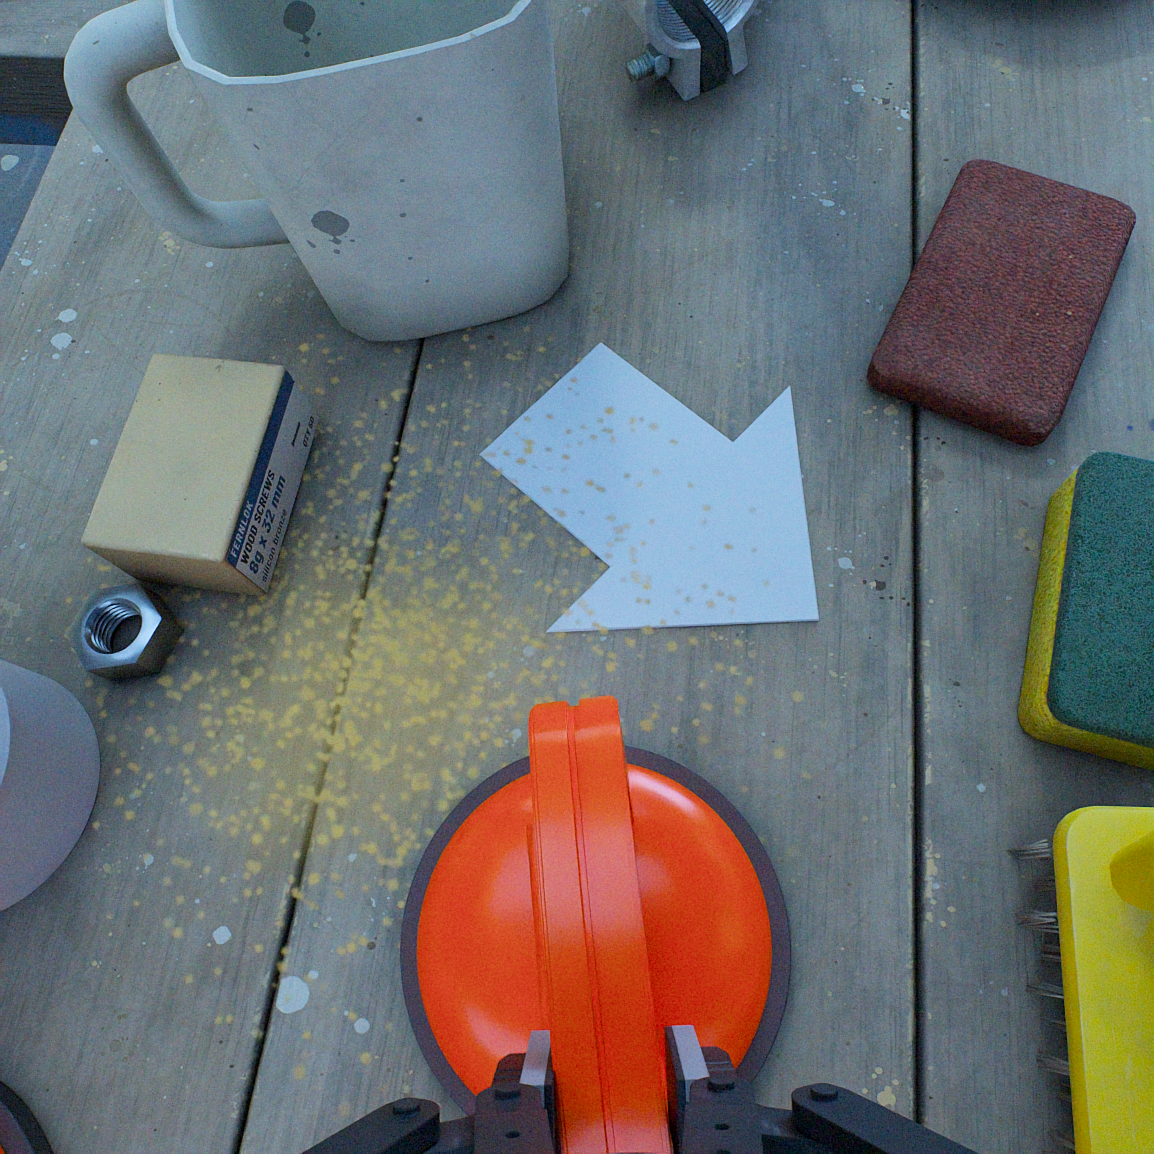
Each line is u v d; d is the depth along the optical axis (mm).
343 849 297
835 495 333
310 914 290
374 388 363
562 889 195
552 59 287
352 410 360
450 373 363
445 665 318
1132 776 290
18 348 382
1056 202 353
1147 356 346
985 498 328
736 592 320
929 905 280
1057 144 386
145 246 398
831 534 327
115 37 274
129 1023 282
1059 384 323
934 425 340
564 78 419
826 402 348
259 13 326
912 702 305
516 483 342
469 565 332
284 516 338
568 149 403
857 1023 270
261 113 256
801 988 274
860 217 379
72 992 287
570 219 388
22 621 335
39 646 331
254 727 315
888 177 386
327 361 370
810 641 313
